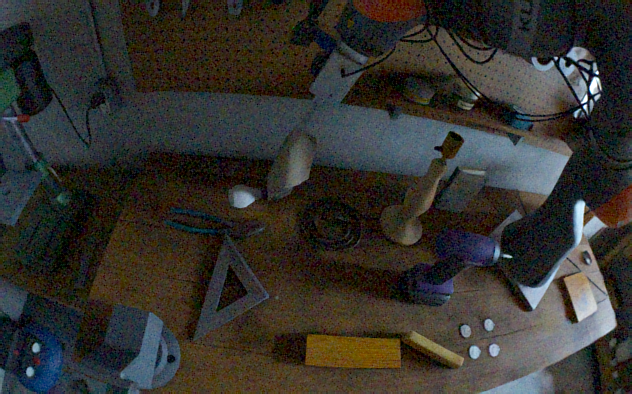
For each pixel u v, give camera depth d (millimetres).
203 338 495
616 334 927
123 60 594
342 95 454
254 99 690
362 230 699
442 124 702
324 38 420
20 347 753
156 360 419
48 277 603
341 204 750
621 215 295
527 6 199
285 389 443
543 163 759
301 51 562
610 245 1327
